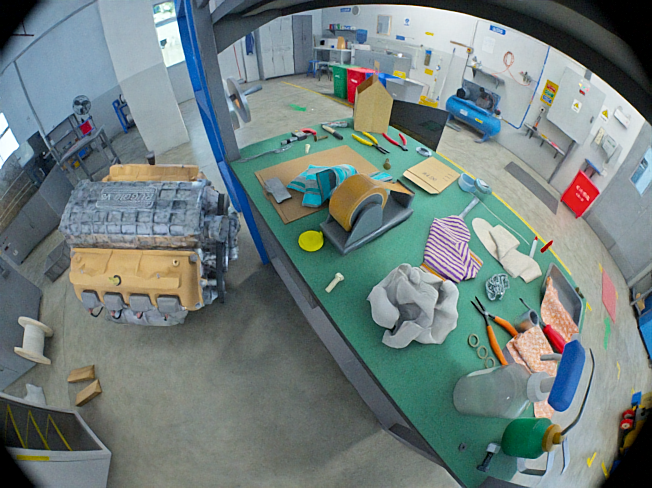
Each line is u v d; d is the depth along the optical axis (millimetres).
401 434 531
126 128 3545
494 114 2448
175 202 748
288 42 3968
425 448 364
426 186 531
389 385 275
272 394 888
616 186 921
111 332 986
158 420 725
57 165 1583
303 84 4036
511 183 1955
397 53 3247
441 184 545
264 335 1069
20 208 967
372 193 338
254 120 2717
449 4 126
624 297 825
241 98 624
